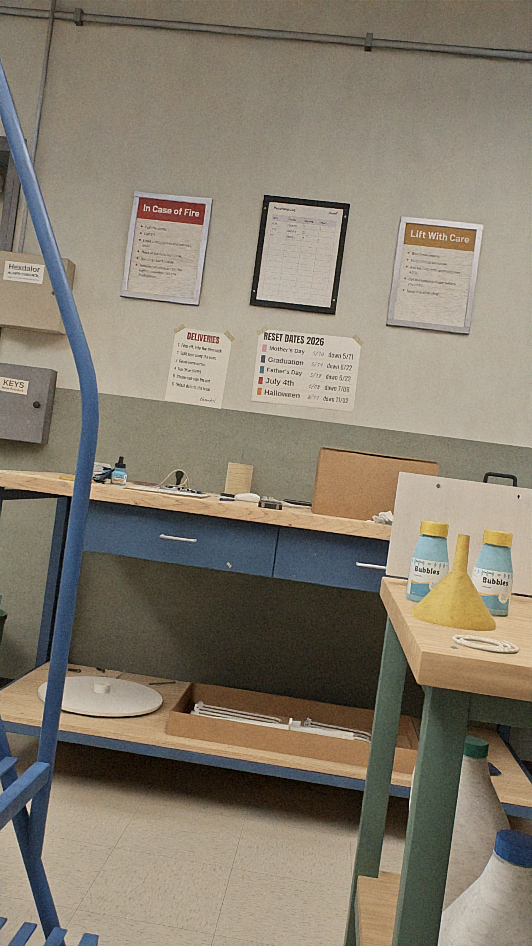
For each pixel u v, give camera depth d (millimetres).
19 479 2340
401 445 2988
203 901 1880
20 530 3105
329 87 3026
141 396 3072
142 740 2347
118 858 2028
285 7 3043
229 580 3036
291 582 3016
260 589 3026
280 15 3044
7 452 3113
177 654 3049
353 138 3016
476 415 2967
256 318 3039
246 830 2285
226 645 3034
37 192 1295
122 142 3089
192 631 3045
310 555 2305
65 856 2003
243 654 3028
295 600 3014
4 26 3134
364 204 3010
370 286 3004
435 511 1174
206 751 2331
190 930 1756
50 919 1277
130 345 3078
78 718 2434
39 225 1289
